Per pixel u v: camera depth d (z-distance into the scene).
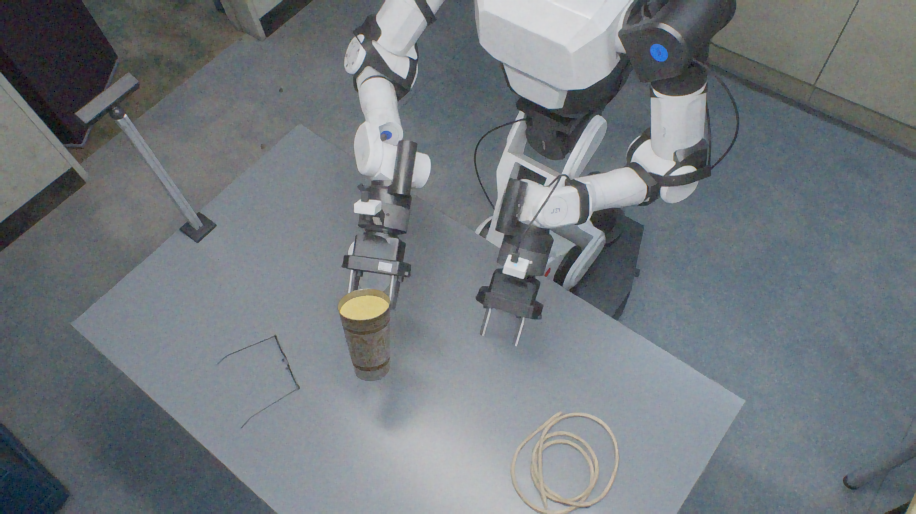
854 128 2.541
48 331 2.327
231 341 1.479
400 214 1.216
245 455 1.353
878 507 1.891
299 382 1.422
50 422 2.164
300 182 1.684
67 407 2.186
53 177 2.517
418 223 1.602
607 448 1.315
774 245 2.317
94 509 2.021
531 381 1.391
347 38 2.953
